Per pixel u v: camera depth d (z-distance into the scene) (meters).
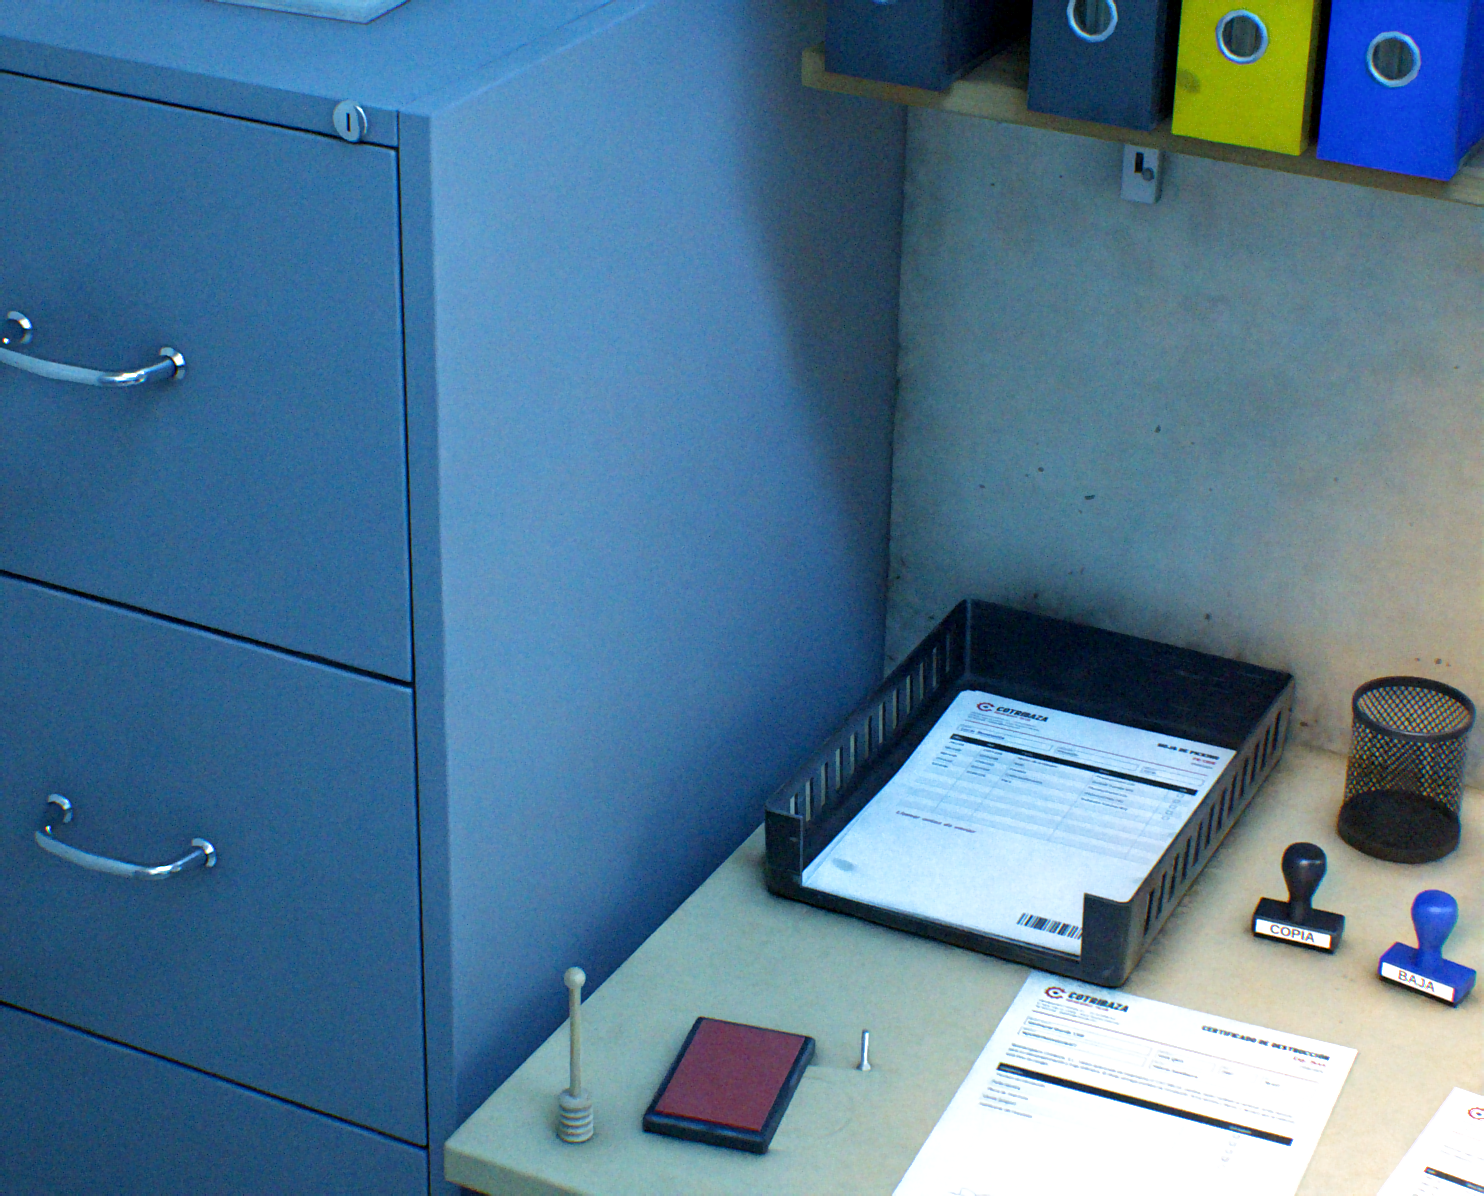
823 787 2.225
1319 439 2.204
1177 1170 1.841
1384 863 2.150
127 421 1.859
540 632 1.915
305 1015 1.979
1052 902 2.081
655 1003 1.982
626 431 1.961
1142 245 2.210
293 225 1.748
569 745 1.983
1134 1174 1.836
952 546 2.375
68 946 2.056
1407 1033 1.971
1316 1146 1.865
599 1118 1.874
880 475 2.351
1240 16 1.798
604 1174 1.827
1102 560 2.321
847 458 2.288
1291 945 2.057
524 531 1.870
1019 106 1.876
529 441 1.852
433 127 1.682
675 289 1.981
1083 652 2.318
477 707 1.863
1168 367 2.237
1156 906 2.037
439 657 1.818
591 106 1.833
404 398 1.761
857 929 2.063
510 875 1.948
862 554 2.352
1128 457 2.279
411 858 1.887
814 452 2.231
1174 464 2.264
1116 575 2.320
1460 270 2.111
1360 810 2.154
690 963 2.023
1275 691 2.260
